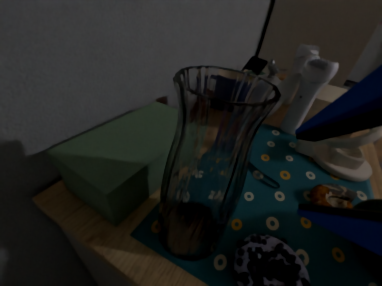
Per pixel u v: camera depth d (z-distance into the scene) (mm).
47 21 207
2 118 210
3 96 203
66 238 380
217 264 223
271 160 384
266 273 193
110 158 235
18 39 193
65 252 395
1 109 206
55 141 276
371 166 408
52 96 246
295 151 419
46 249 347
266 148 415
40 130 251
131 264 213
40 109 240
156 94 431
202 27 470
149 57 363
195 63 516
